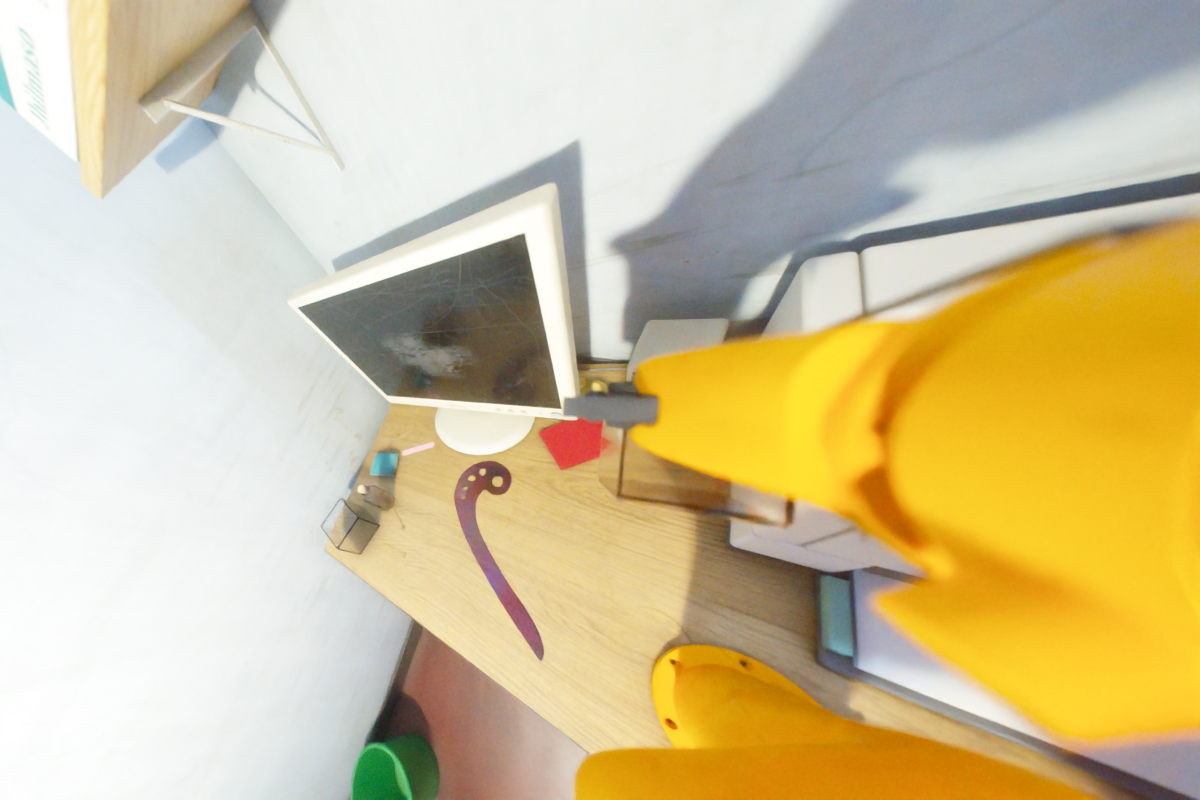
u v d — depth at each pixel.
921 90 0.189
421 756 0.868
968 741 0.209
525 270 0.228
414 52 0.268
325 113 0.343
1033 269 0.051
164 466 0.437
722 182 0.261
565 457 0.451
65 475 0.361
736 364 0.083
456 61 0.262
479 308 0.283
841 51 0.188
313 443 0.634
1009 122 0.186
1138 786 0.173
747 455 0.079
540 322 0.268
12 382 0.321
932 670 0.219
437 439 0.623
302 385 0.595
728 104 0.224
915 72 0.185
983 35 0.168
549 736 0.798
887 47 0.181
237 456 0.516
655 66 0.222
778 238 0.279
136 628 0.438
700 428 0.095
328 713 0.791
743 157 0.244
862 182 0.230
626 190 0.293
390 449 0.690
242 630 0.568
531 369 0.334
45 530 0.355
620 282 0.376
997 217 0.219
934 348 0.056
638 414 0.128
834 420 0.065
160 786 0.493
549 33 0.228
